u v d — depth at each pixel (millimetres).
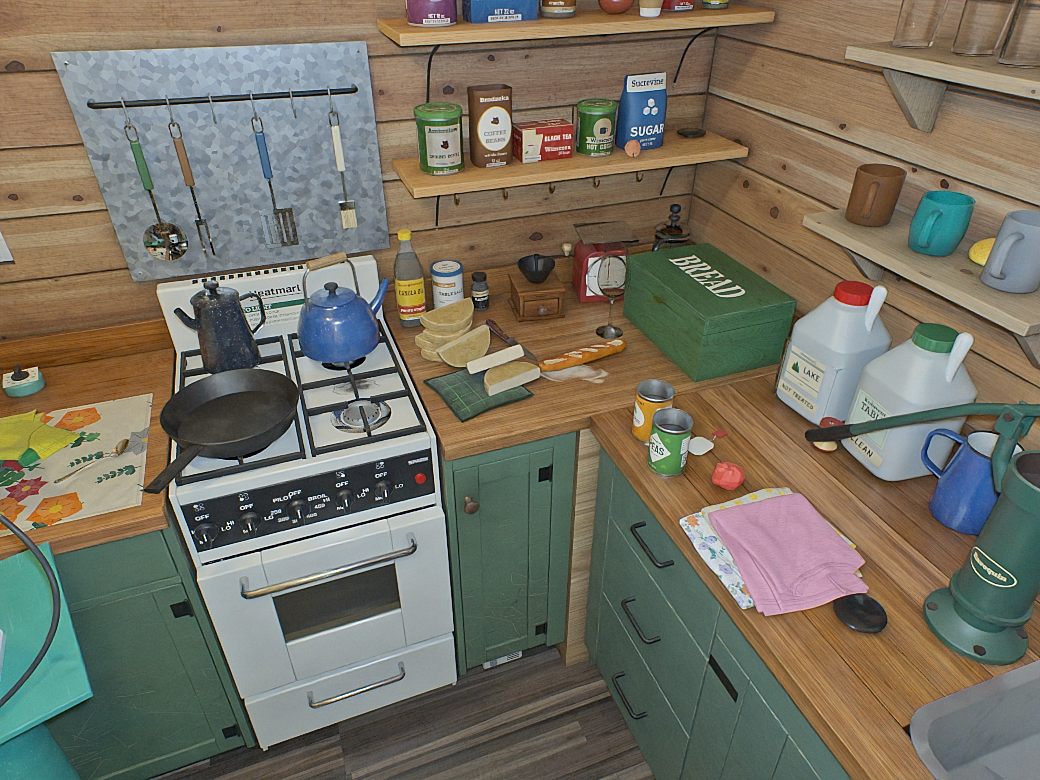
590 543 1756
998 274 1077
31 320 1623
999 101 1197
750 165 1803
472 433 1461
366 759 1806
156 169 1534
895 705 968
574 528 1703
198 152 1544
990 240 1186
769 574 1115
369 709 1810
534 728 1870
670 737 1533
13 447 1389
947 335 1229
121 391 1590
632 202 2016
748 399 1562
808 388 1458
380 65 1590
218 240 1656
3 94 1391
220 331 1521
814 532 1196
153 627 1439
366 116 1624
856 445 1370
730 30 1780
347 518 1480
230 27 1456
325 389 1608
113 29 1394
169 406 1406
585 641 1962
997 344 1279
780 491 1279
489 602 1782
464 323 1662
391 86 1622
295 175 1638
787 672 1009
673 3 1609
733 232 1921
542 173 1619
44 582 1105
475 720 1889
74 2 1354
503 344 1762
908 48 1182
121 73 1424
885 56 1157
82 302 1639
